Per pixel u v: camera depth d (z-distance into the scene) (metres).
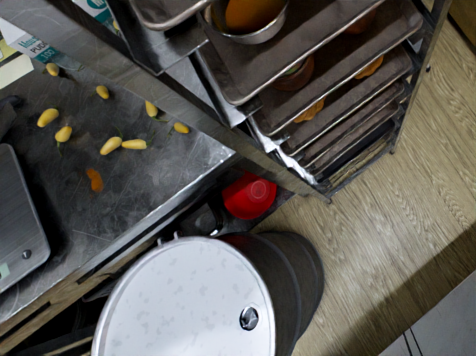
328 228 1.371
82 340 0.921
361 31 0.505
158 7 0.235
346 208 1.388
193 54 0.375
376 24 0.524
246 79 0.366
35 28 0.156
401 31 0.521
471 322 1.075
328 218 1.380
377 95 0.772
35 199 0.541
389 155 1.436
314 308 1.099
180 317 0.632
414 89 0.749
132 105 0.575
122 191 0.542
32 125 0.570
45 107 0.577
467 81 1.507
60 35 0.165
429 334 1.068
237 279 0.646
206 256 0.656
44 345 0.820
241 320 0.621
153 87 0.233
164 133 0.563
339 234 1.365
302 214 1.385
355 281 1.324
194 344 0.621
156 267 0.653
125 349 0.621
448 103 1.485
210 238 0.645
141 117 0.570
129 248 0.580
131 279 0.646
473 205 1.384
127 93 0.581
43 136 0.565
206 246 0.660
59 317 1.126
